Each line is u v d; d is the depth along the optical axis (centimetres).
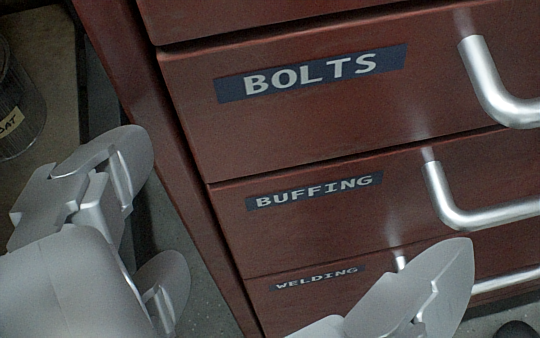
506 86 30.9
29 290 14.3
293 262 46.5
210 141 28.9
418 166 36.7
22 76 69.9
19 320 13.4
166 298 25.1
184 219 36.2
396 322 16.0
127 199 23.2
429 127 32.7
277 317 59.9
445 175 38.8
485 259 59.0
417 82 28.6
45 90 78.1
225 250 42.4
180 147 29.3
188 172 31.5
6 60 66.7
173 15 21.2
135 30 21.8
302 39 24.0
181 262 27.0
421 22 24.8
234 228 38.4
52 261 15.2
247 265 44.8
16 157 73.8
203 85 25.1
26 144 73.7
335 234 43.3
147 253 94.4
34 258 15.4
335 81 27.0
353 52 25.5
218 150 29.8
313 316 62.8
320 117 29.4
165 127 27.5
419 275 17.8
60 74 79.2
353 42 24.9
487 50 26.2
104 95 79.9
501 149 37.4
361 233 44.4
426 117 31.7
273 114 28.2
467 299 19.5
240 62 24.4
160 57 23.1
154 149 28.8
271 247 42.7
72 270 14.8
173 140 28.6
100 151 22.0
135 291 15.4
